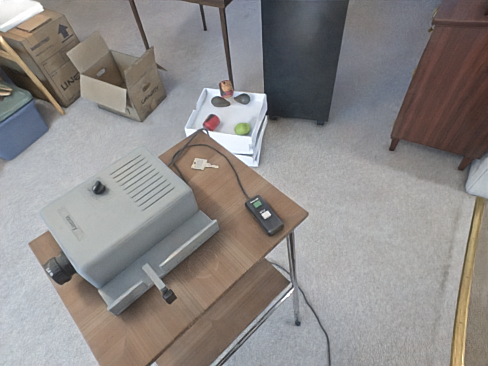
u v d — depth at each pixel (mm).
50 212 690
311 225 1770
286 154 2071
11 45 2182
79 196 708
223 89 1954
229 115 1979
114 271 673
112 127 2348
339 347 1425
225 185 824
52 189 2065
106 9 3338
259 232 740
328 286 1577
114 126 2352
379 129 2124
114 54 2423
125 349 624
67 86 2449
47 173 2145
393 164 1956
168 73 2661
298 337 1460
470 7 1393
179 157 891
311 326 1482
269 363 1412
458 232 1681
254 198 770
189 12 3185
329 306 1524
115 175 732
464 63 1465
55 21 2244
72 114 2463
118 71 2536
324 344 1436
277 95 2039
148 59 2173
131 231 649
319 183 1923
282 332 1477
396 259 1626
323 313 1509
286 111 2121
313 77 1878
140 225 656
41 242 774
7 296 1692
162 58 2787
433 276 1566
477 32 1374
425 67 1543
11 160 2236
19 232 1903
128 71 2044
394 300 1517
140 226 655
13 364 1515
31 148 2289
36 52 2197
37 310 1635
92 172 2119
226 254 716
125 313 662
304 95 1989
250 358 1429
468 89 1533
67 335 1553
